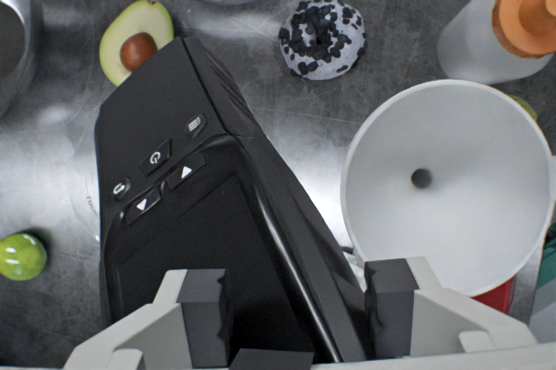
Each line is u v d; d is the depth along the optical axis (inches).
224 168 6.01
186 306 4.04
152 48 17.87
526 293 18.70
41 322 22.21
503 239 10.29
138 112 7.90
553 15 9.70
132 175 7.09
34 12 16.65
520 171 10.12
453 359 2.65
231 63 19.21
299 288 4.59
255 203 5.44
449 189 11.88
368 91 18.59
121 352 3.33
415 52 18.13
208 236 5.60
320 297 4.42
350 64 17.77
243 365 2.65
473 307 3.60
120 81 18.24
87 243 21.23
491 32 17.59
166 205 6.30
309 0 17.94
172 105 7.41
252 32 18.93
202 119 6.71
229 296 5.00
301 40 17.53
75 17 19.91
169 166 6.68
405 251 10.75
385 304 4.02
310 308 4.42
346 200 9.77
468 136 10.74
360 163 10.23
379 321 4.08
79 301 21.71
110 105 8.62
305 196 5.99
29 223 21.56
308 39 17.63
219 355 4.22
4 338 22.73
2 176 21.46
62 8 19.94
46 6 20.04
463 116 10.30
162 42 18.28
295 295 4.58
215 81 7.21
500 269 9.97
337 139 19.01
